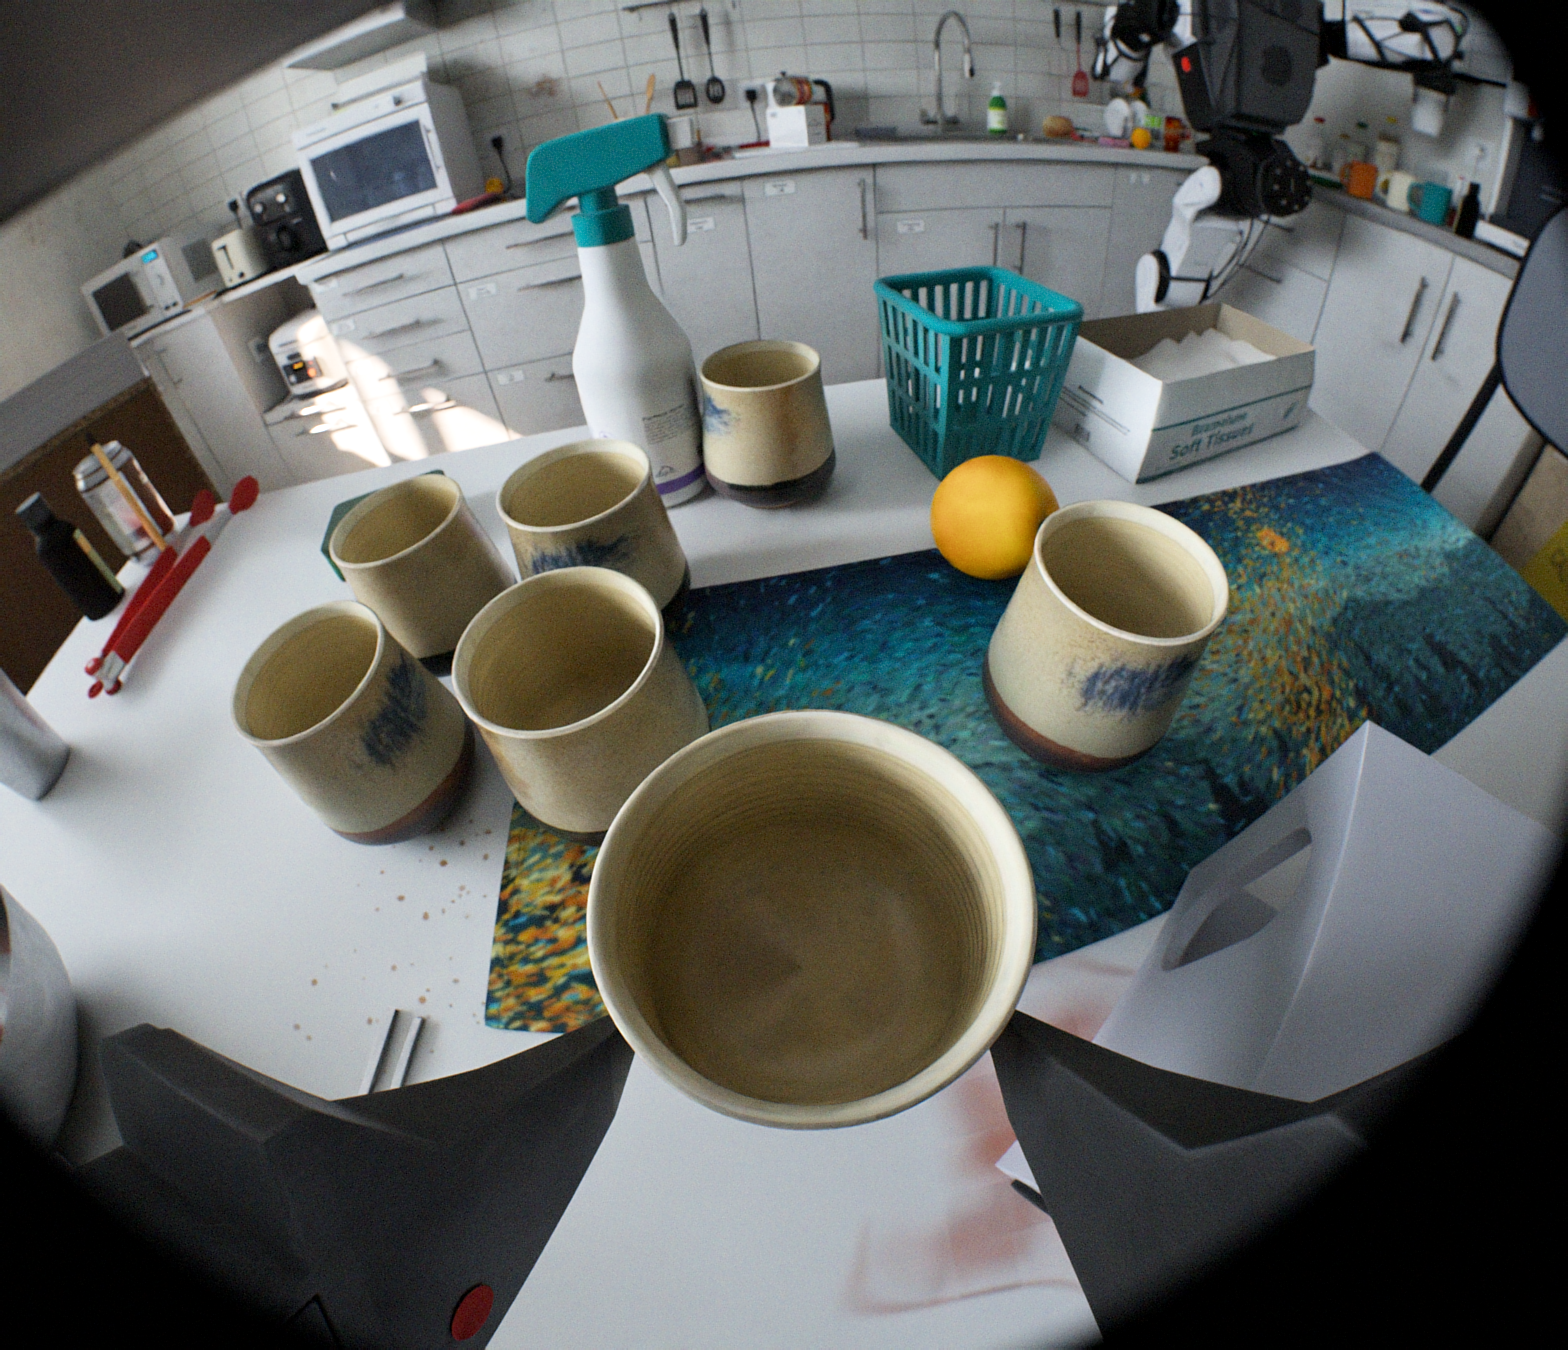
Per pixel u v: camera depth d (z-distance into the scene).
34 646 0.525
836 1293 0.075
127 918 0.175
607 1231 0.097
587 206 0.289
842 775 0.120
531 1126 0.051
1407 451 0.827
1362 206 0.786
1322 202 0.917
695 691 0.213
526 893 0.197
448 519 0.254
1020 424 0.345
